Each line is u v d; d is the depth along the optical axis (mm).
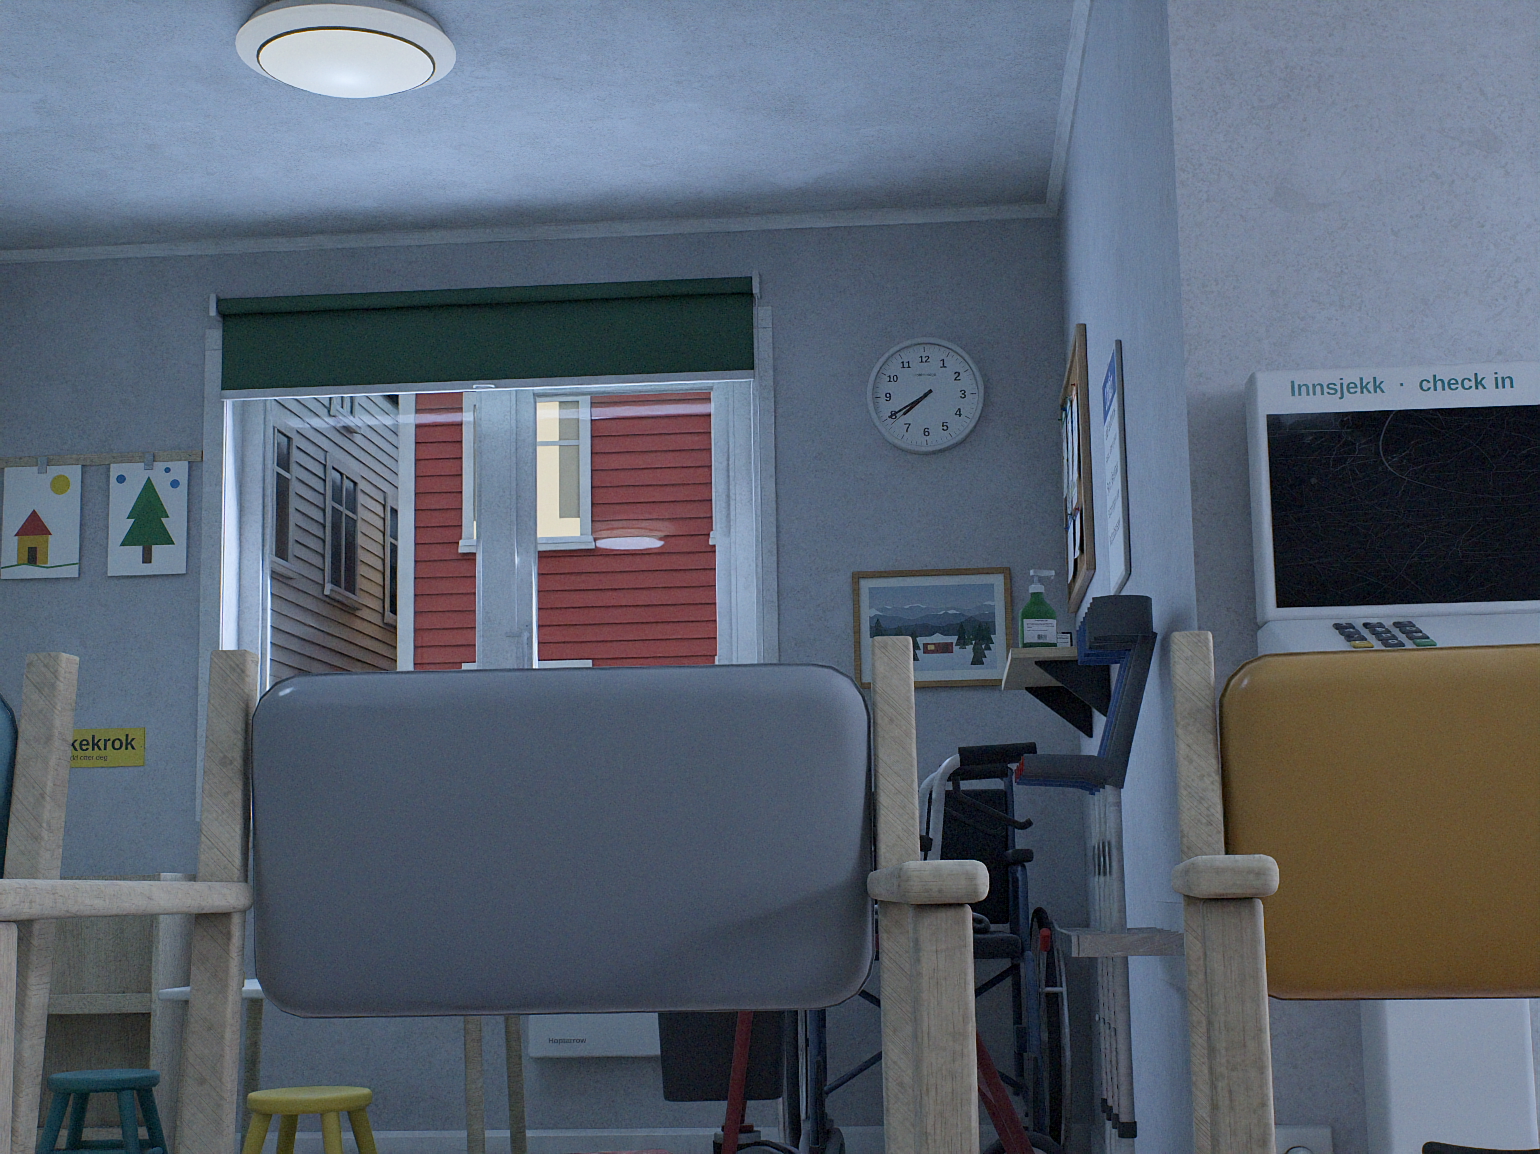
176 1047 5191
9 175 5071
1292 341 2793
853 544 5357
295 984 1567
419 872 1561
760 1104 5179
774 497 5380
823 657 5323
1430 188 2807
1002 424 5370
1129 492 3668
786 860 1561
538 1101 5224
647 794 1561
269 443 5665
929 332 5419
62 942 5352
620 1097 5209
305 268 5584
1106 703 4216
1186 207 2831
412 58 4215
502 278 5535
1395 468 2655
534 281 5526
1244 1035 1090
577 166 5084
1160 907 3226
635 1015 5165
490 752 1566
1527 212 2792
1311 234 2812
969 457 5364
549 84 4567
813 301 5456
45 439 5576
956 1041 1078
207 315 5588
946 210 5433
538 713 1570
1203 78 2854
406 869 1561
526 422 5613
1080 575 4695
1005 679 4617
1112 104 3770
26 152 4918
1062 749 5241
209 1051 1527
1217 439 2783
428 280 5551
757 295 5434
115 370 5587
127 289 5617
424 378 5494
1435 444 2655
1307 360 2788
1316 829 1553
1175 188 2843
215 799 1579
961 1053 1078
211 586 5470
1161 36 2955
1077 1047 5135
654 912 1560
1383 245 2801
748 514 5513
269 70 4272
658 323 5463
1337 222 2811
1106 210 3967
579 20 4235
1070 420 4873
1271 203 2822
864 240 5468
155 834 5400
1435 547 2637
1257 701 1568
